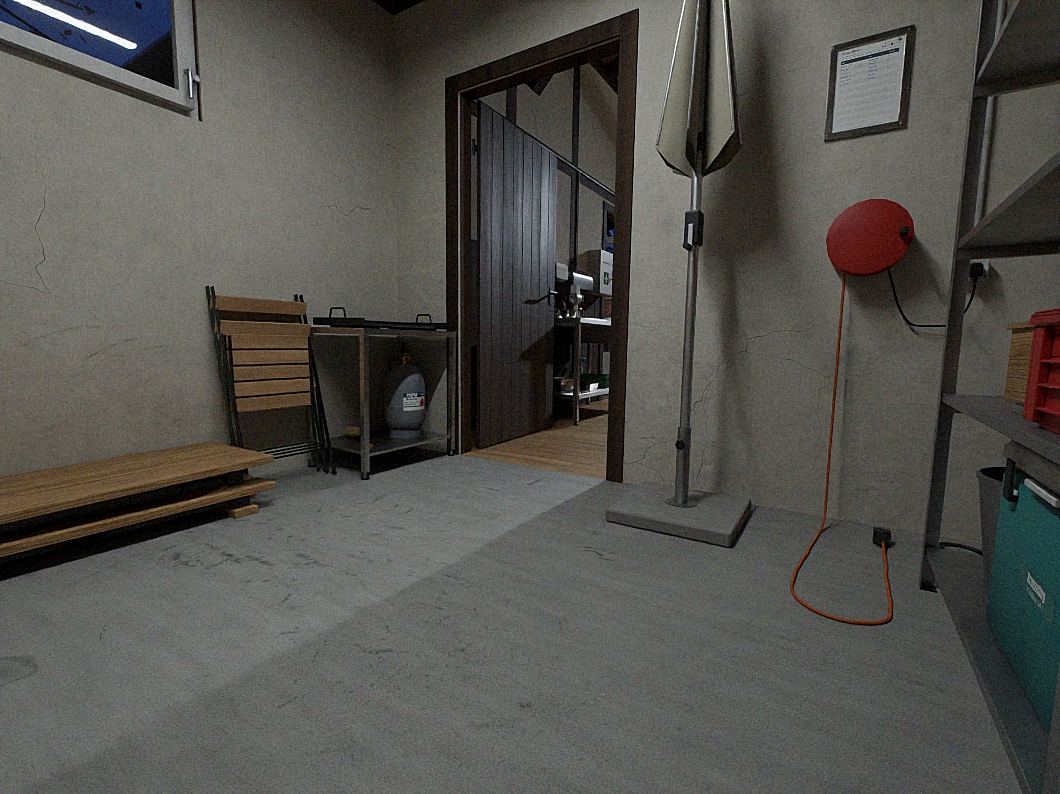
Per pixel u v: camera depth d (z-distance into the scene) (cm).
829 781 76.4
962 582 116.7
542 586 136.6
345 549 159.2
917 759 80.7
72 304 180.6
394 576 141.3
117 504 157.0
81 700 91.5
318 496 213.0
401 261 307.2
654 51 214.8
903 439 179.6
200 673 99.3
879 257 168.3
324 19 256.4
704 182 208.4
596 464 275.7
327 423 274.8
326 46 258.4
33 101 168.4
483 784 75.1
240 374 219.6
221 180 220.1
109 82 187.4
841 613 124.7
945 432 134.1
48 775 75.7
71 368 181.6
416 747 81.8
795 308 194.4
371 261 292.5
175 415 211.3
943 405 132.3
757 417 205.2
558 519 188.8
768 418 203.0
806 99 186.5
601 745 82.7
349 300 281.4
